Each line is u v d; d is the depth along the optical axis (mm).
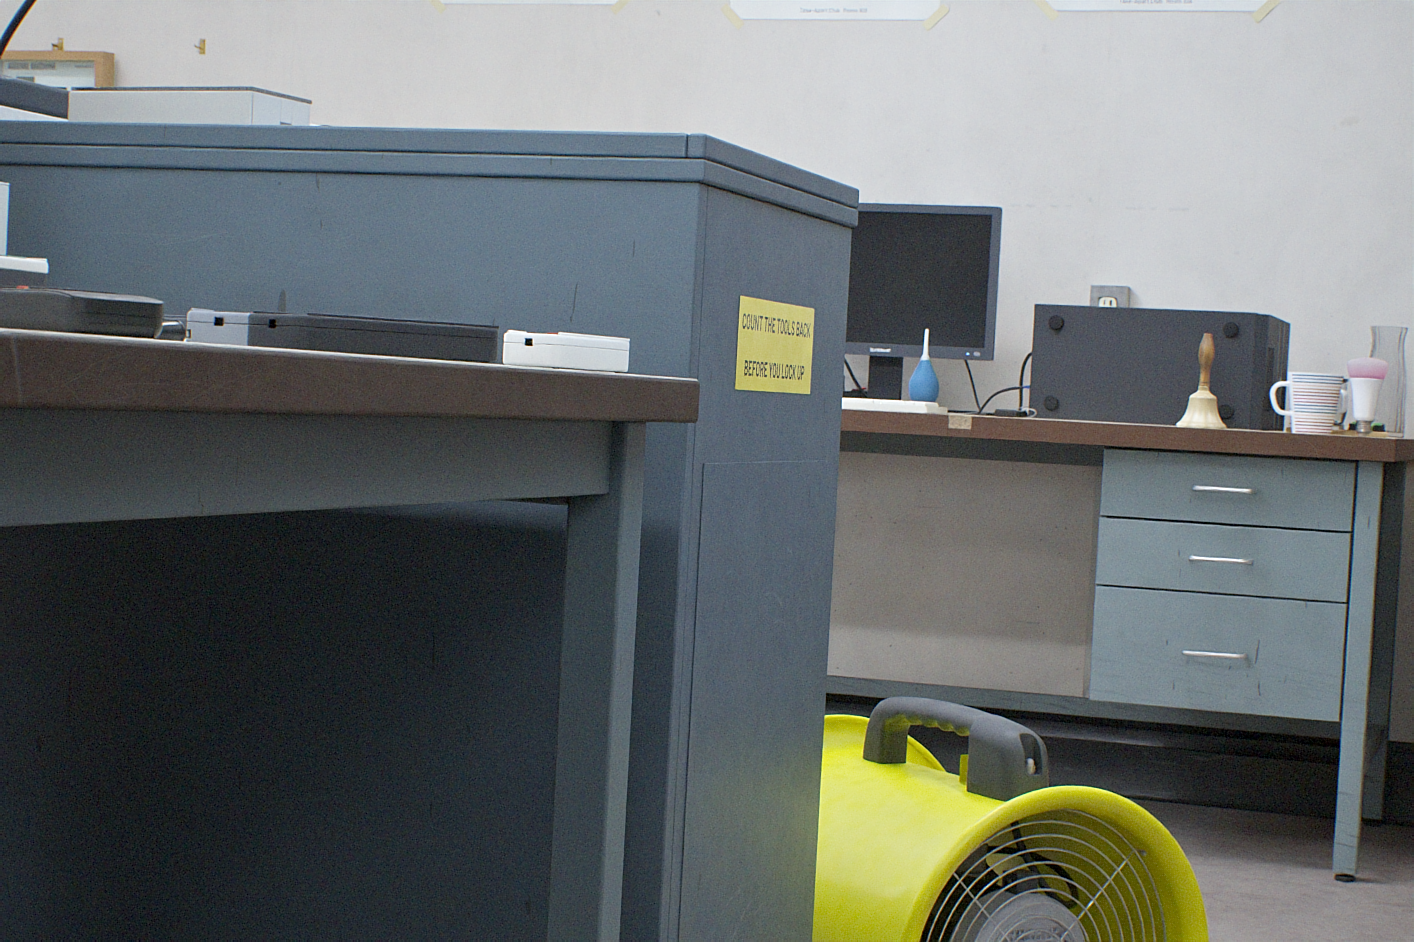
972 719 2430
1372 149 4896
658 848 1833
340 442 1327
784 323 2027
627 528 1716
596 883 1716
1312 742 4945
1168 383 4416
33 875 1996
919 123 5174
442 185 1875
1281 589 4279
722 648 1926
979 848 2475
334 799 1913
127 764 1968
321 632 1913
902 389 5196
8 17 5837
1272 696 4287
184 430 1176
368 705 1902
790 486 2069
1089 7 5059
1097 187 5063
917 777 2487
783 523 2057
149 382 1068
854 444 5176
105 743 1973
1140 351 4430
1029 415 4494
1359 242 4907
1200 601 4321
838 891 2381
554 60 5419
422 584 1887
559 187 1846
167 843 1958
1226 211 4985
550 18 5420
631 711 1837
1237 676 4305
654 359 1826
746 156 1896
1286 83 4944
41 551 1988
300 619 1919
